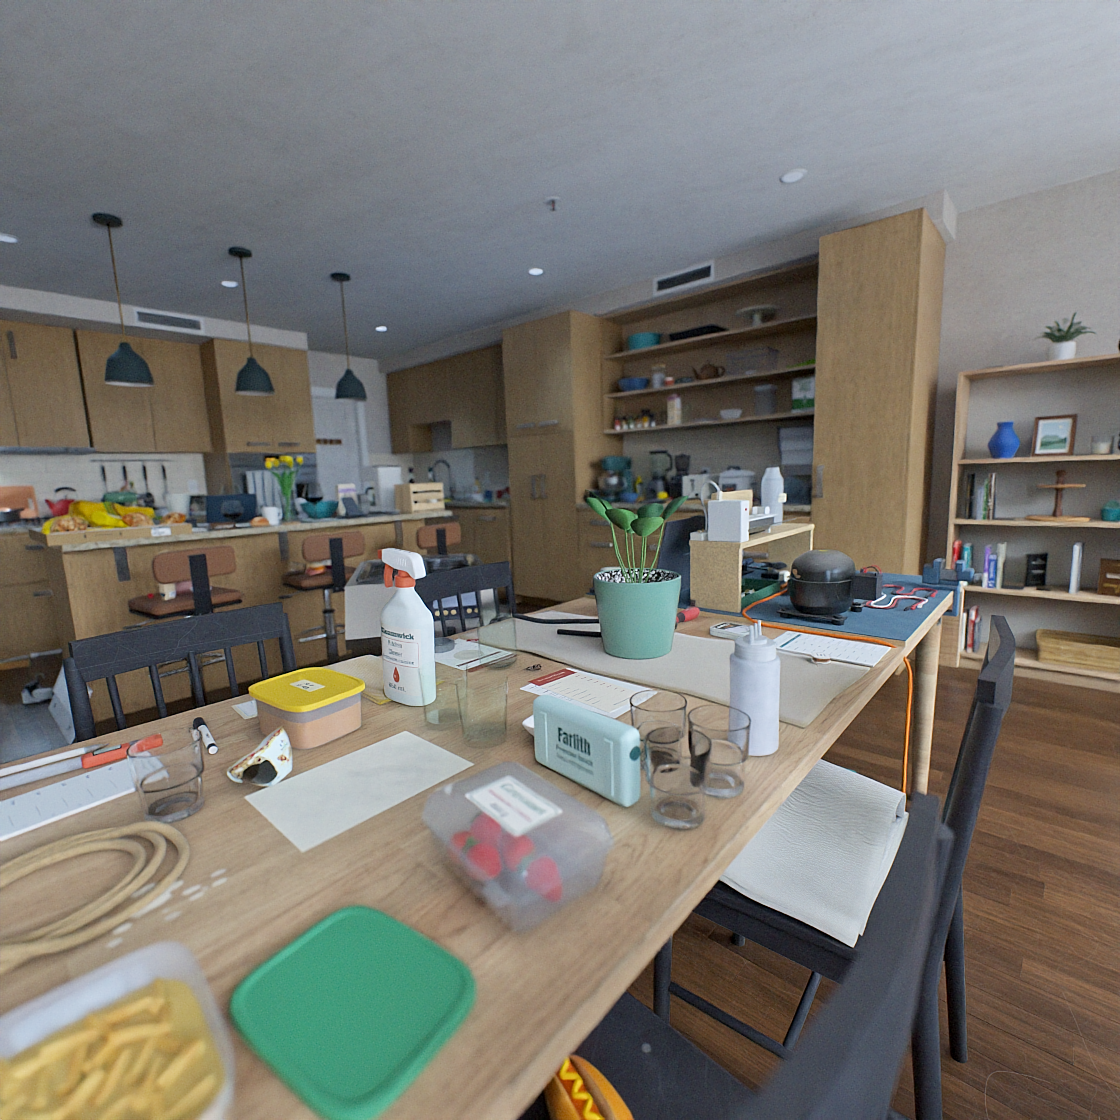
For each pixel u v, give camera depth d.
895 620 1.368
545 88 2.017
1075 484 2.861
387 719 0.941
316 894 0.547
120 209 2.778
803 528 1.799
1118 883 1.527
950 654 1.879
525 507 4.815
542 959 0.464
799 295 3.735
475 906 0.524
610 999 0.445
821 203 2.980
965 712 2.594
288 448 5.181
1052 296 2.938
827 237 3.021
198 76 1.897
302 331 5.126
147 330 4.408
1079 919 1.413
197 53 1.796
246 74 1.896
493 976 0.450
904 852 0.388
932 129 2.350
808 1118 0.234
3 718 2.921
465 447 5.760
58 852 0.609
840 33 1.809
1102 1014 1.171
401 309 4.570
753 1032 0.948
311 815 0.676
